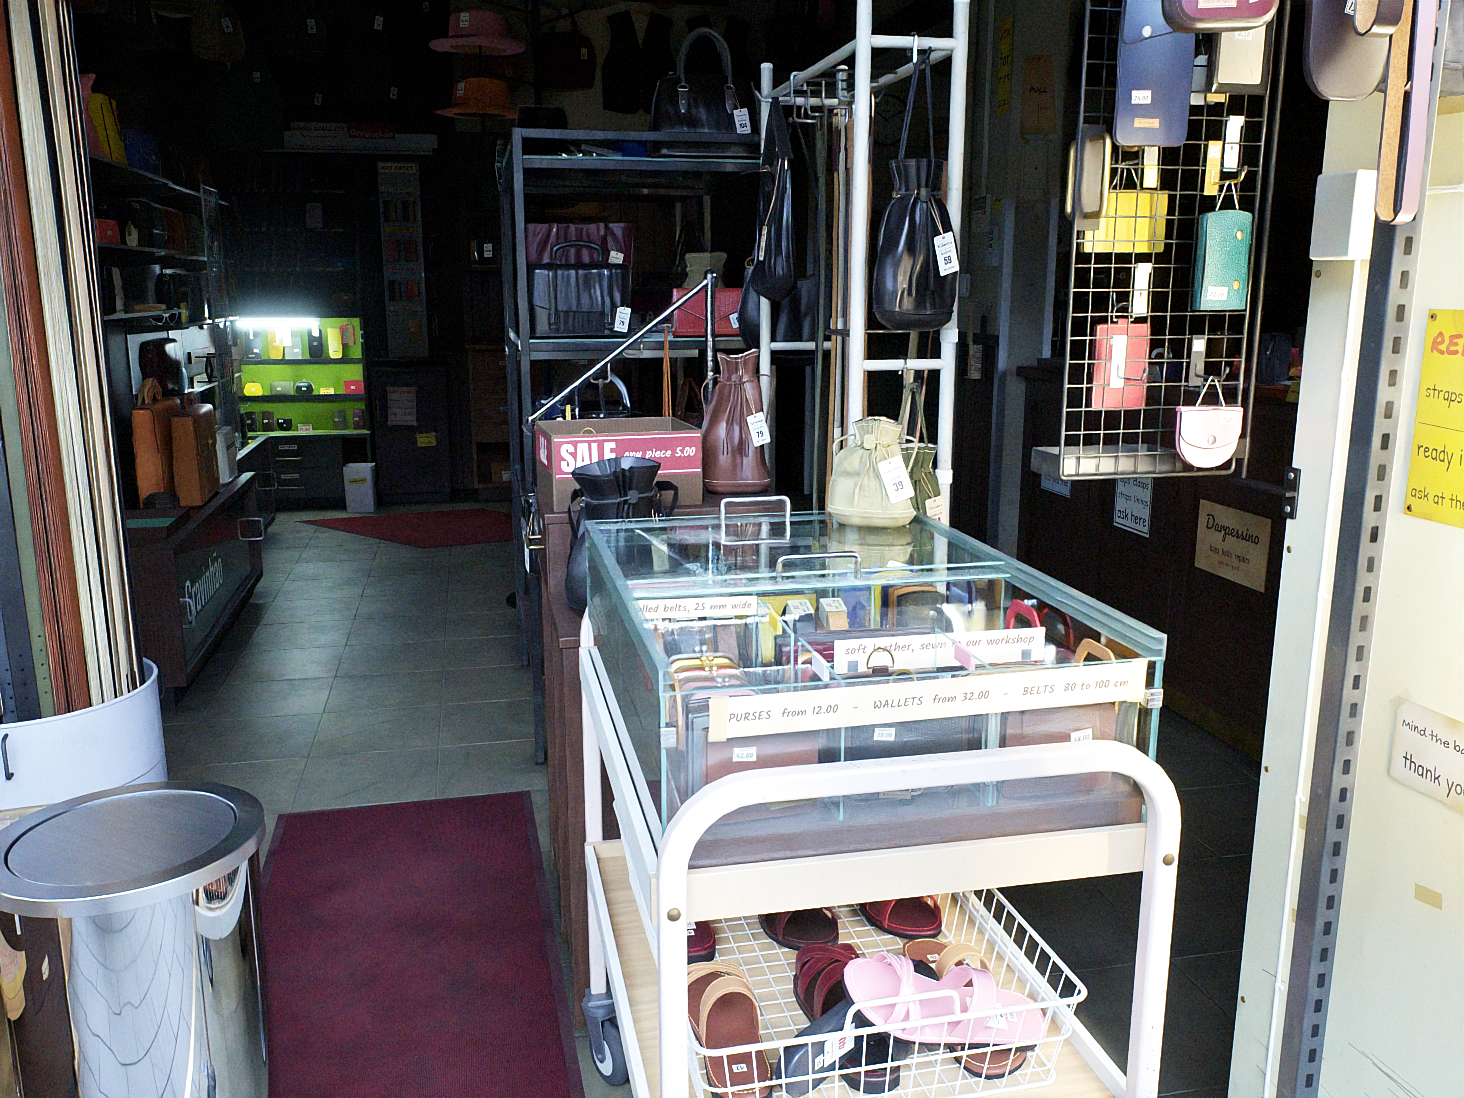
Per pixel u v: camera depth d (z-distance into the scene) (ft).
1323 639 4.478
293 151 20.872
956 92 5.861
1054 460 4.771
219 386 16.167
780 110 6.821
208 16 16.909
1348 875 4.406
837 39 19.559
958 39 5.808
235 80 19.161
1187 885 8.005
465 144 22.070
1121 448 5.044
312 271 20.972
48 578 6.542
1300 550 4.581
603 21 22.116
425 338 21.657
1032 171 13.758
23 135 6.166
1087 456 4.726
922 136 23.819
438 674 12.349
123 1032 3.723
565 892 7.255
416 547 18.281
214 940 3.864
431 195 21.330
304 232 21.128
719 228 23.364
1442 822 3.959
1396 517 4.095
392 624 14.158
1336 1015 4.504
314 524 20.002
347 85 20.655
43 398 6.466
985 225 14.207
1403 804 4.124
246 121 19.325
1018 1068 4.220
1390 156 2.764
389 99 20.850
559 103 22.258
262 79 19.257
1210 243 4.451
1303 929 3.416
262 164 21.384
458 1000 6.705
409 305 21.479
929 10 16.363
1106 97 24.444
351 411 21.763
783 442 23.655
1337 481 4.367
